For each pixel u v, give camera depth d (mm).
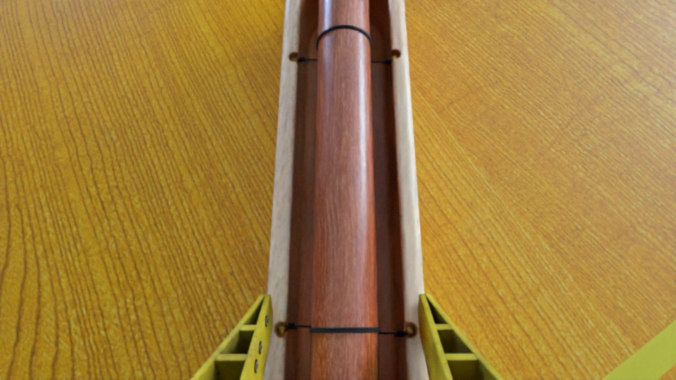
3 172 235
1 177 234
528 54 246
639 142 223
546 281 200
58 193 229
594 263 202
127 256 214
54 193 229
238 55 255
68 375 195
